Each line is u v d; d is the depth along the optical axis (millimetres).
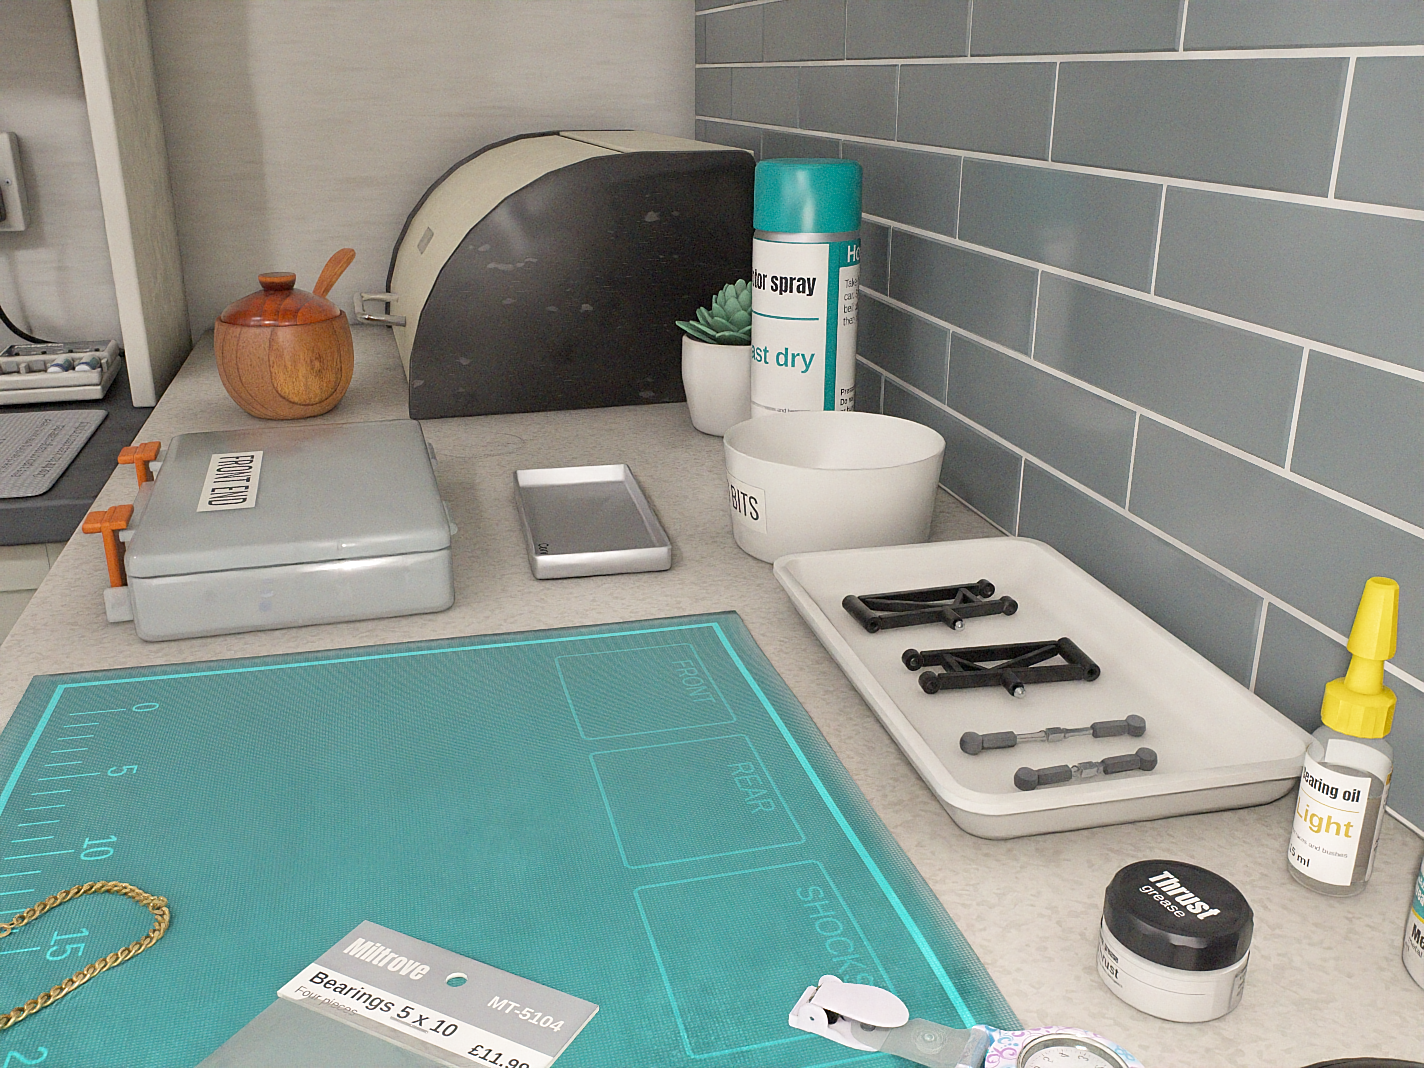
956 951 364
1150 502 561
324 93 1215
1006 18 652
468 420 930
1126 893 349
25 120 1163
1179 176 522
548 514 723
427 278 978
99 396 1052
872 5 824
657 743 477
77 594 619
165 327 1114
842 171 729
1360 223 427
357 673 532
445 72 1234
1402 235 410
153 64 1163
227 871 400
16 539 821
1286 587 478
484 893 389
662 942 368
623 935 370
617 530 697
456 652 551
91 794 442
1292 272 461
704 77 1254
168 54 1173
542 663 541
